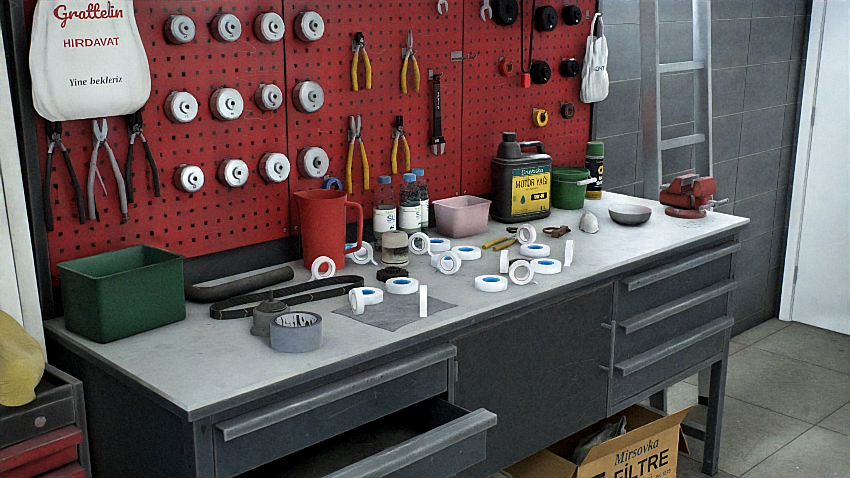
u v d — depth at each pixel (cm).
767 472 344.2
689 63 362.8
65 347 214.8
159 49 230.1
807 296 487.6
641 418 341.7
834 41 455.2
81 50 210.2
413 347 220.6
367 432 236.8
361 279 247.9
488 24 307.3
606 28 354.2
